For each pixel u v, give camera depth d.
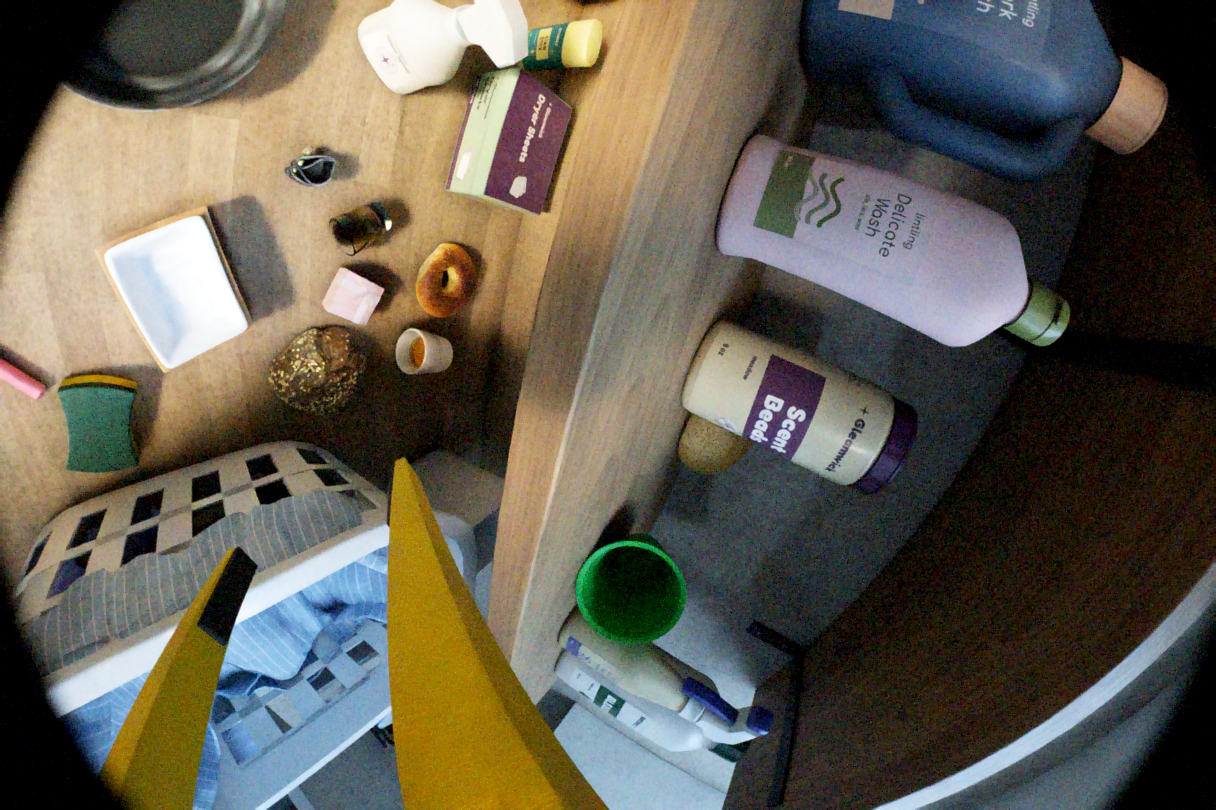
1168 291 0.090
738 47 0.101
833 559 0.424
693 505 0.515
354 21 0.196
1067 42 0.060
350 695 0.313
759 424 0.239
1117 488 0.114
